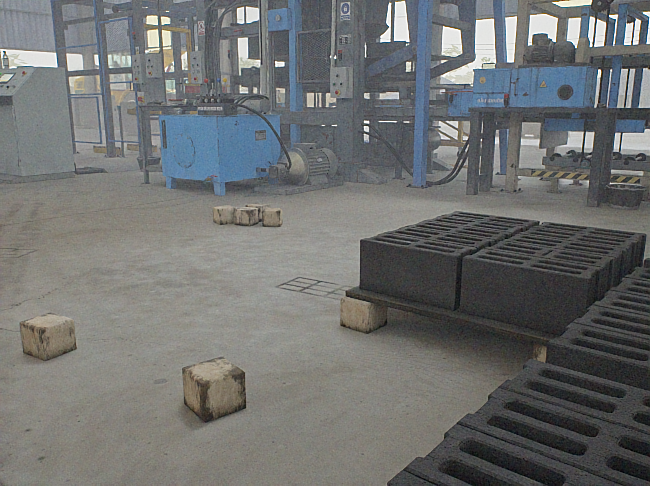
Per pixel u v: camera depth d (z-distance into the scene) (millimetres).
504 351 1962
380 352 1955
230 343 2029
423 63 5558
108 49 21295
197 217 4297
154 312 2333
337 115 6195
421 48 5543
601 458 818
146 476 1304
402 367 1843
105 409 1590
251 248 3370
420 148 5745
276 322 2225
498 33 6635
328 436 1460
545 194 5384
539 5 5335
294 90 6541
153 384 1732
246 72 6972
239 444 1426
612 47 4763
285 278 2788
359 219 4218
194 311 2344
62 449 1406
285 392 1684
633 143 12401
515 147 5395
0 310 2357
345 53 5991
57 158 6478
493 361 1886
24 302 2452
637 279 1660
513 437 870
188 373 1564
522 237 2202
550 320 1755
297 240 3567
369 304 2094
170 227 3948
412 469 795
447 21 6189
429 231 2283
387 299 2075
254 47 7428
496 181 6295
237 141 5365
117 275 2839
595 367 1165
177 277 2805
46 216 4339
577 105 4655
